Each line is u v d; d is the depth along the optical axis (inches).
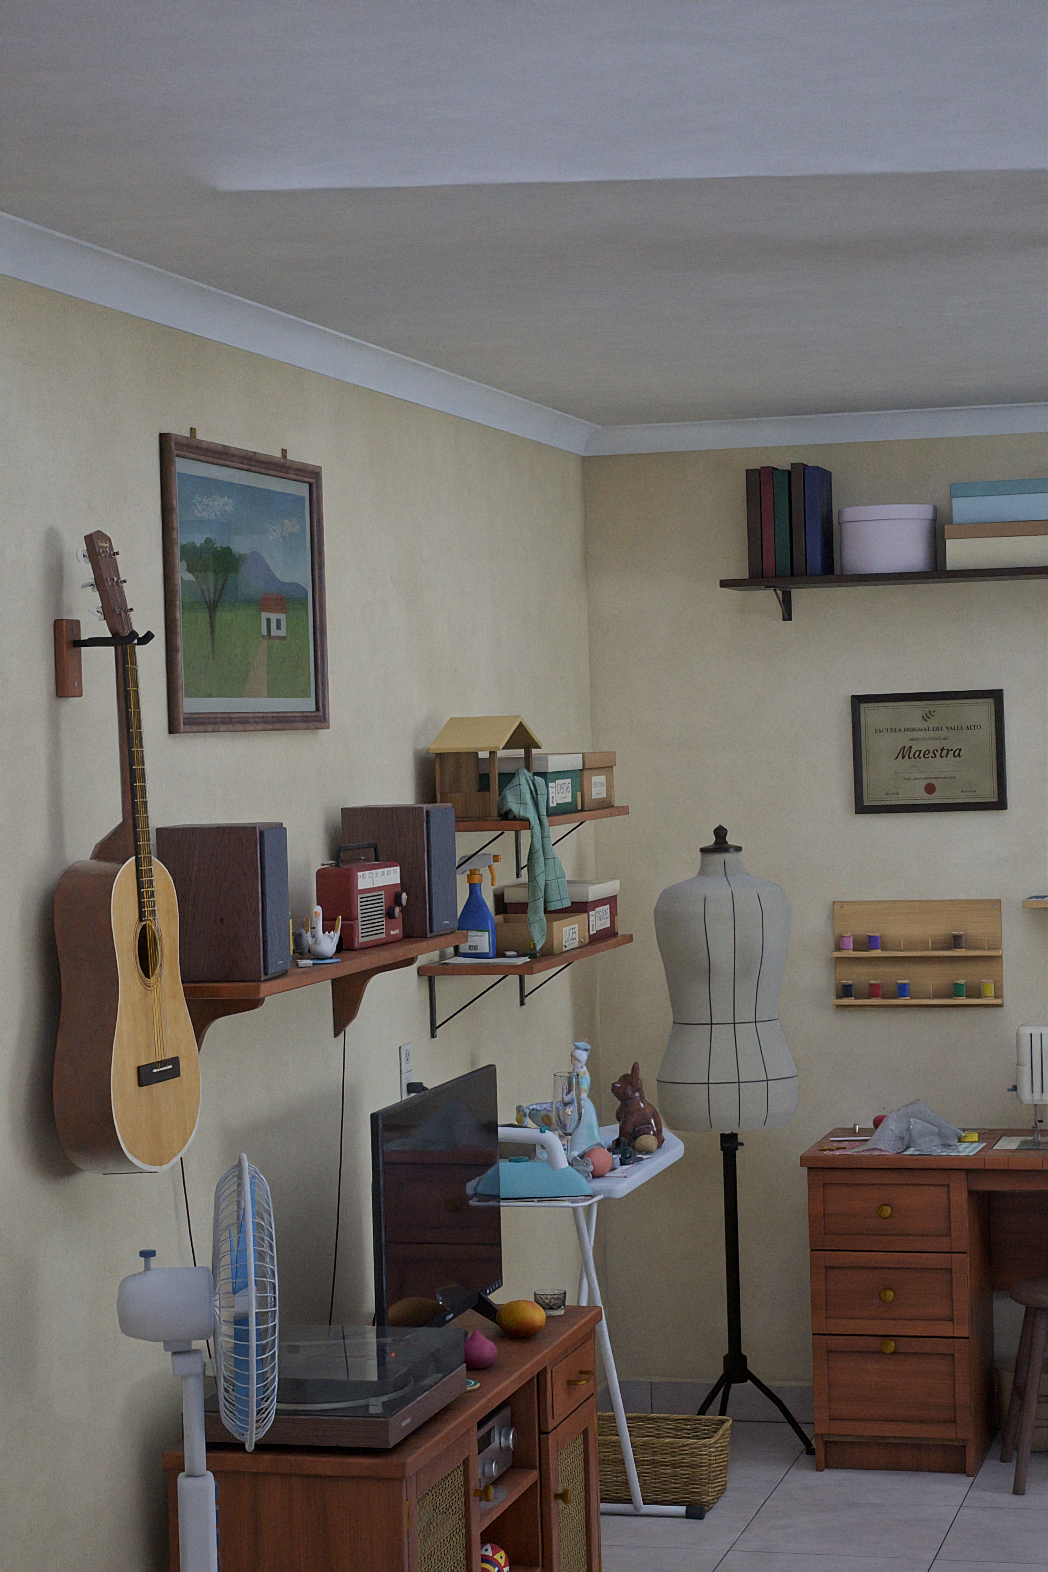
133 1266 192.40
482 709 271.37
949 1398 282.04
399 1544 187.46
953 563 290.40
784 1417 305.89
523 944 259.30
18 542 178.33
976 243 193.02
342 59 134.69
